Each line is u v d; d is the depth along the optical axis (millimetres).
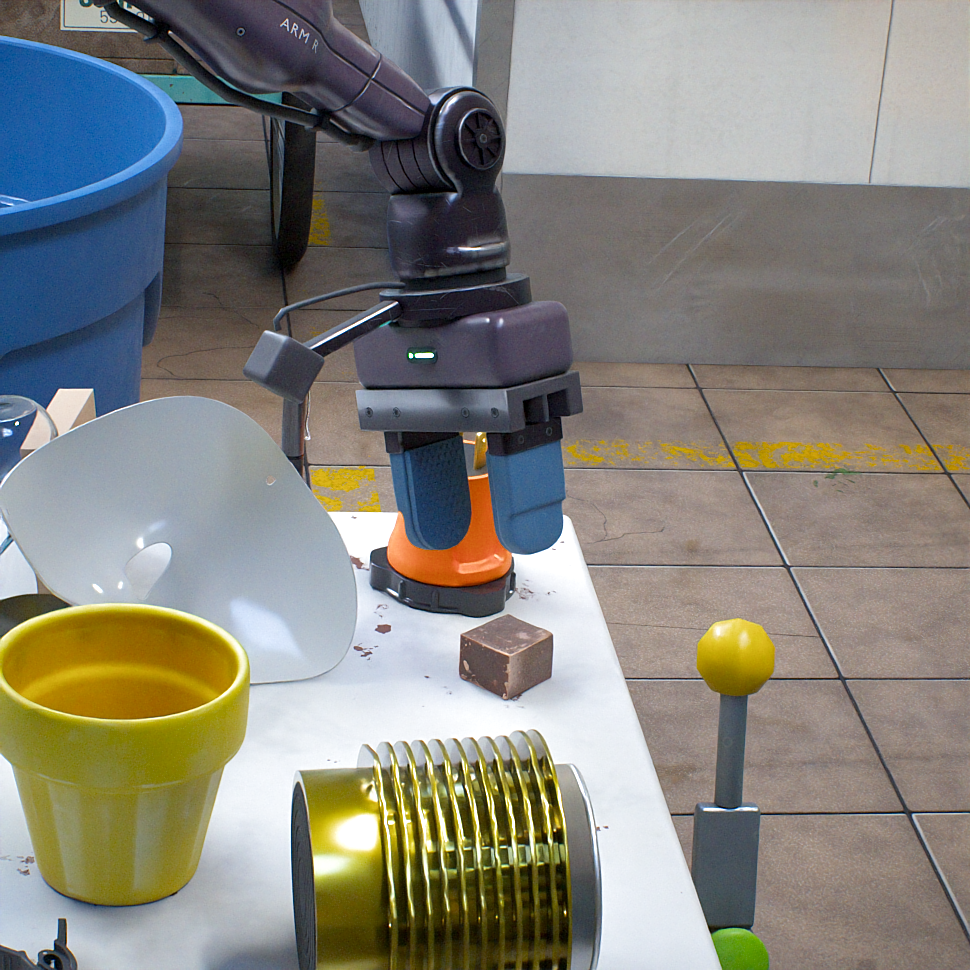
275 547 1222
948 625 3180
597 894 932
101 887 1024
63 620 1055
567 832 936
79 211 2039
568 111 3746
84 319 2106
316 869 914
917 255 3901
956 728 2940
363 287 1159
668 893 1068
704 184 3814
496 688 1212
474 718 1192
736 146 3798
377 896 915
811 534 3399
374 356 1197
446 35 4115
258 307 4034
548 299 3862
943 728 2938
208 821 1043
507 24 3677
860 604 3218
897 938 2539
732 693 1246
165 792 1002
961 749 2896
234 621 1215
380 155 1173
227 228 4371
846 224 3867
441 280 1167
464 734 1178
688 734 2888
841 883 2625
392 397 1196
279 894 1048
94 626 1063
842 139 3813
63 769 986
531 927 922
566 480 3504
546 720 1195
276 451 1209
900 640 3134
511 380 1152
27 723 985
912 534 3421
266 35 1080
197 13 1063
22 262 2027
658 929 1043
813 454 3643
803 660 3070
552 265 3840
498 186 3779
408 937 913
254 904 1040
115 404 2224
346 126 1145
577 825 938
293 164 3924
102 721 976
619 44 3712
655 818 1122
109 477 1190
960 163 3851
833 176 3836
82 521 1181
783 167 3821
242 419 1205
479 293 1160
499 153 1169
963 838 2720
